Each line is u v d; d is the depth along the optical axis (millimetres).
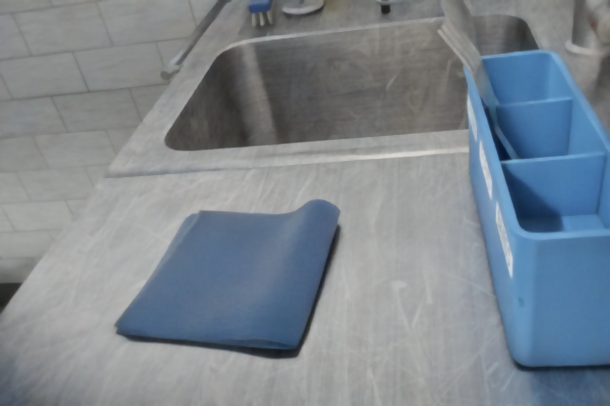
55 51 1312
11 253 1732
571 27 702
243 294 402
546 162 326
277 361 363
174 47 1271
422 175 501
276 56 862
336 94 882
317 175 528
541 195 339
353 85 871
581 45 632
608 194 322
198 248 456
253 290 402
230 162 570
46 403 366
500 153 403
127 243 490
